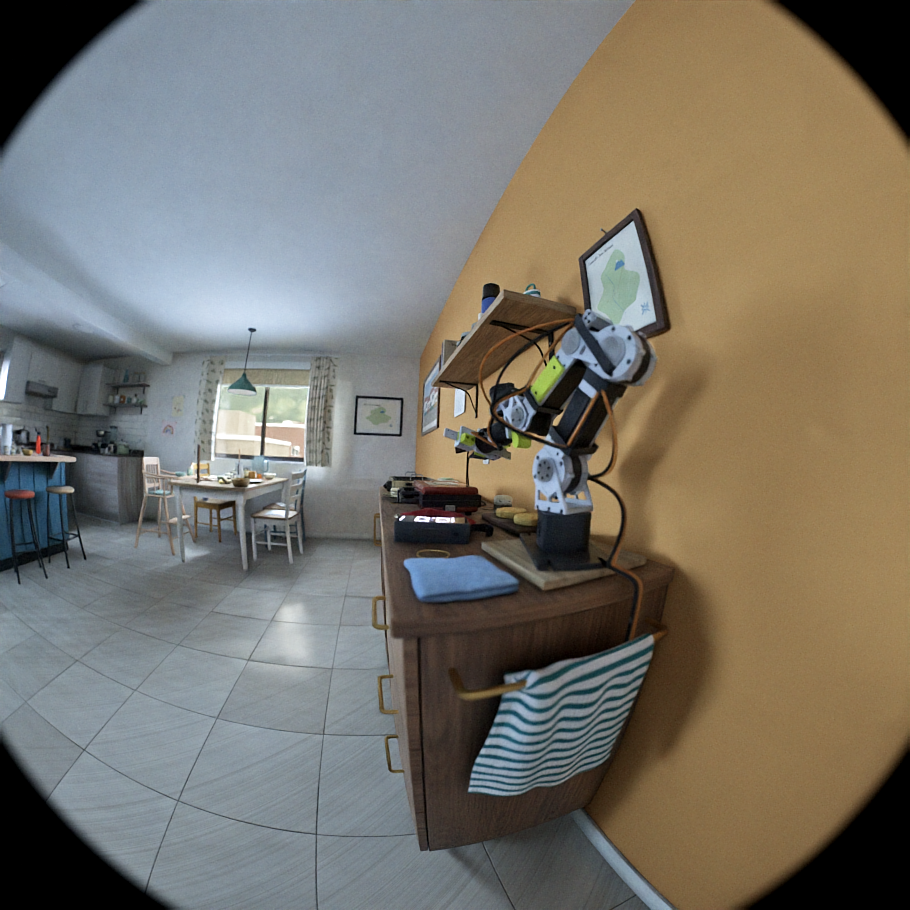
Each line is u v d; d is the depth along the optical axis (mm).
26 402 1216
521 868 252
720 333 353
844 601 128
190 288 1762
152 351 2586
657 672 400
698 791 186
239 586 1853
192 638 1062
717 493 365
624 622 391
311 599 1911
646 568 428
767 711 169
